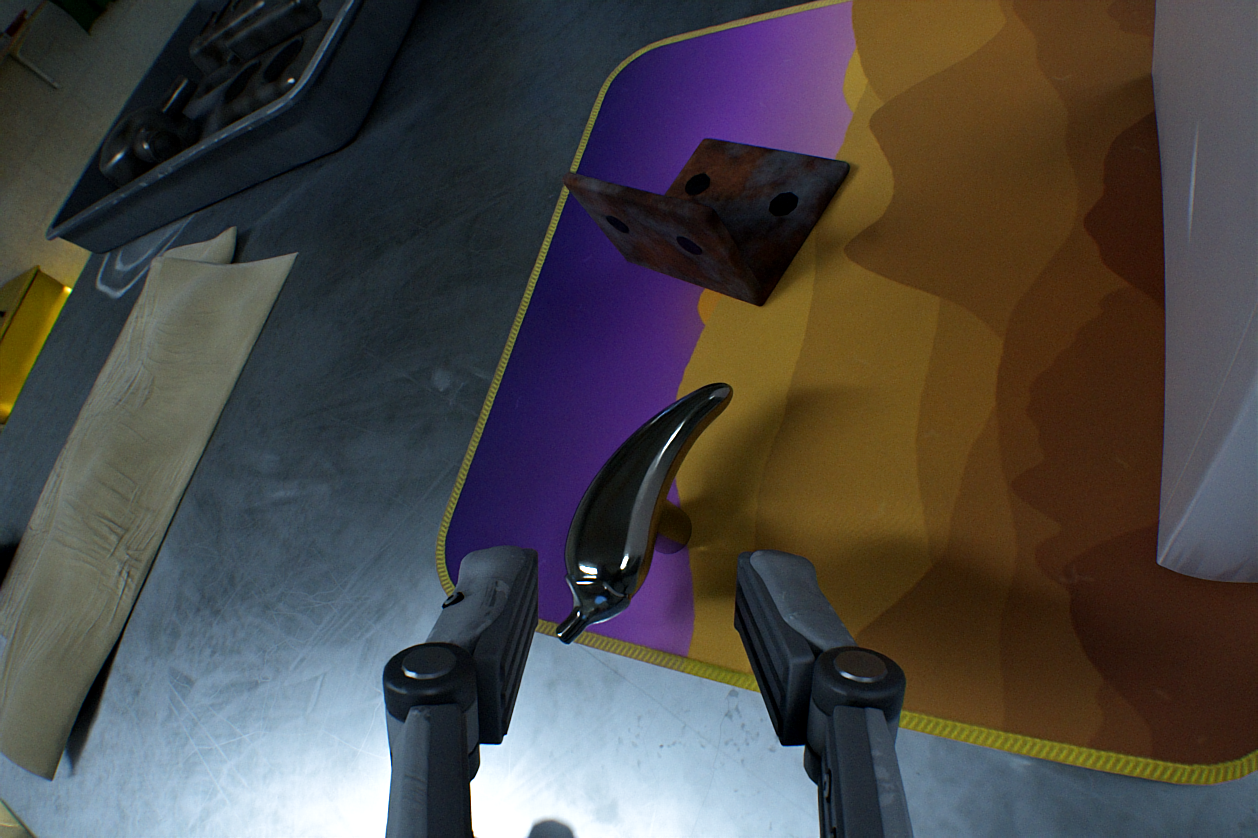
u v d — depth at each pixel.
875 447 0.159
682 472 0.181
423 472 0.234
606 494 0.150
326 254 0.336
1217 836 0.101
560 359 0.220
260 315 0.338
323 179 0.377
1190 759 0.106
